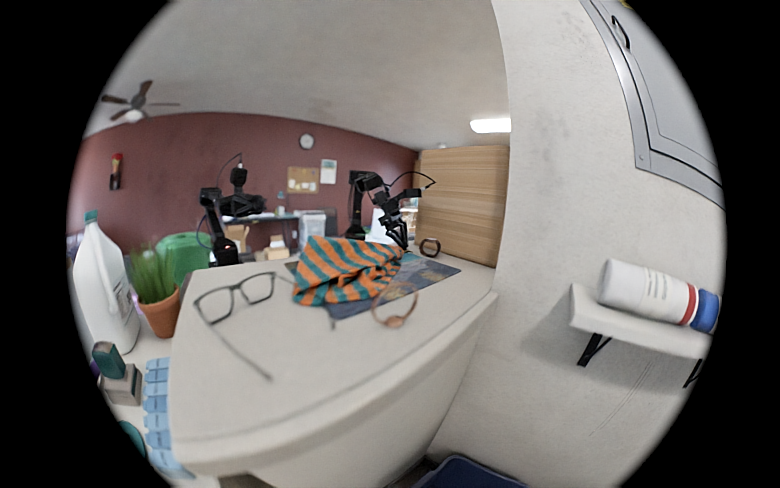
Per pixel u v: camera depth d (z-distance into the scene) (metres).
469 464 0.329
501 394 0.345
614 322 0.125
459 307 0.302
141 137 0.925
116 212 0.812
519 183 0.311
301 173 3.240
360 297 0.297
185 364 0.098
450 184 0.590
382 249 0.437
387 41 1.129
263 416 0.092
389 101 2.364
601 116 0.170
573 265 0.253
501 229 0.488
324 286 0.303
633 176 0.152
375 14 0.797
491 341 0.370
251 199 0.458
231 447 0.053
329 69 1.535
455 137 3.633
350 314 0.257
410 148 4.993
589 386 0.200
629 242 0.172
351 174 0.789
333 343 0.200
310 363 0.164
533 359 0.301
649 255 0.140
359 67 1.541
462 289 0.370
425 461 0.528
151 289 0.160
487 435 0.358
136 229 1.217
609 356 0.182
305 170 3.279
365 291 0.306
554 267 0.278
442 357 0.215
